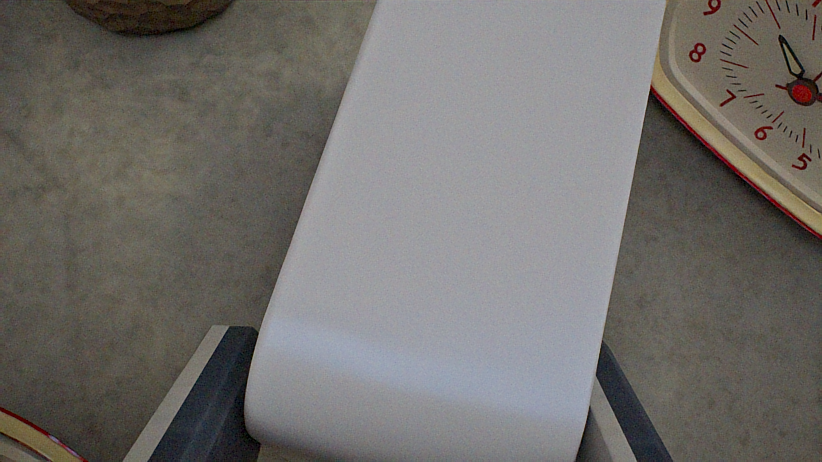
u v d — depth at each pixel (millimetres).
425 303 107
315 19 256
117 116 240
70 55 247
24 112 239
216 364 116
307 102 245
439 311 106
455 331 106
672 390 218
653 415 215
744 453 212
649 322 224
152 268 224
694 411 216
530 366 104
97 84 244
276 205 232
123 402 210
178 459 91
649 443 97
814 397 219
